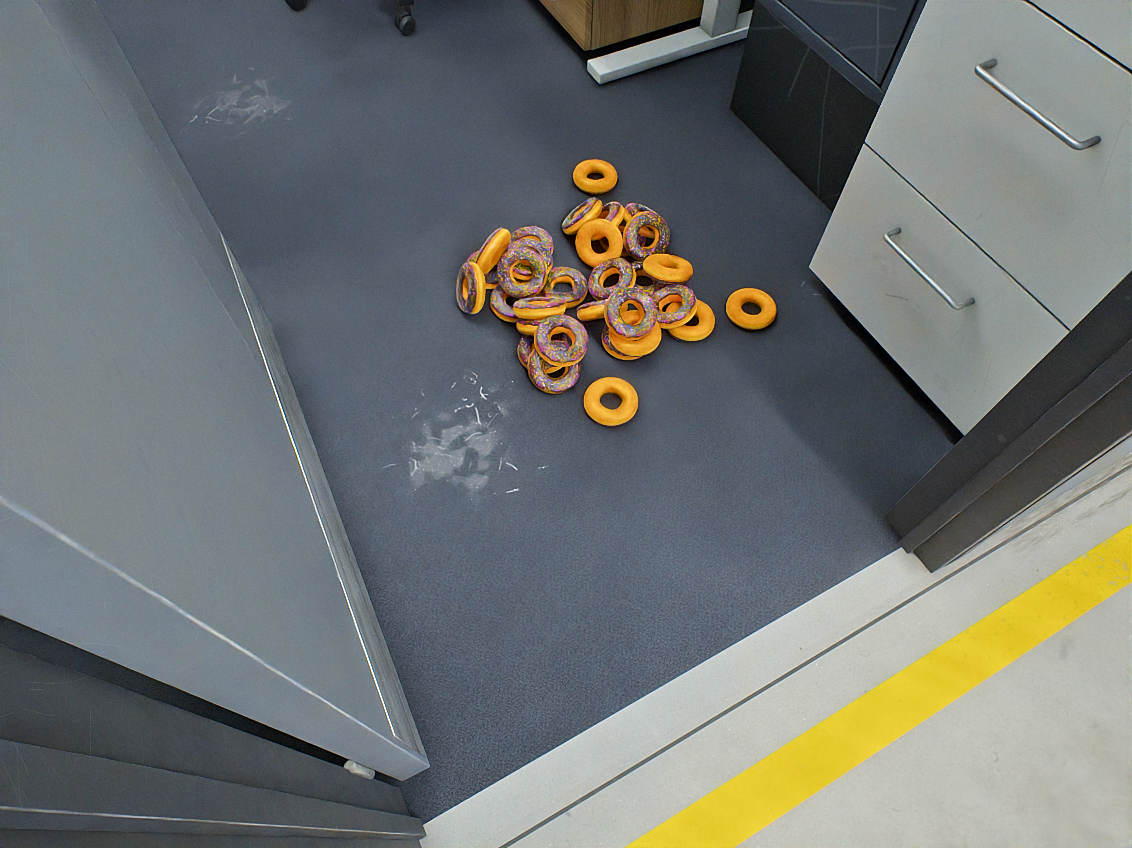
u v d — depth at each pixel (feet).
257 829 1.470
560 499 4.253
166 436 1.457
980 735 3.649
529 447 4.423
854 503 4.283
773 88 5.526
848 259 4.606
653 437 4.479
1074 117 3.036
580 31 6.104
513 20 6.684
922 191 3.881
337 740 2.263
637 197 5.545
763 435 4.504
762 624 3.907
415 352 4.763
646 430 4.503
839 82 4.926
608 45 6.290
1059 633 3.919
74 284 1.287
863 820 3.445
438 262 5.165
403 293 5.013
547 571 4.029
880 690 3.747
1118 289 2.493
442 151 5.758
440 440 4.434
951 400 4.309
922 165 3.813
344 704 2.097
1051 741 3.642
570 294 4.903
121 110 2.516
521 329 4.635
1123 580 4.079
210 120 5.882
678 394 4.643
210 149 5.708
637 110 6.070
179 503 1.362
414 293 5.016
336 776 2.389
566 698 3.693
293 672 1.677
